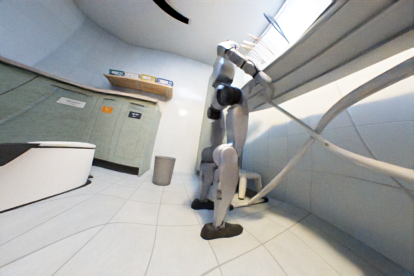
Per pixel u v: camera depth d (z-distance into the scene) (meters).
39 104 0.632
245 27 1.085
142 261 0.176
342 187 0.362
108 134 0.791
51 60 1.006
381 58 0.311
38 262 0.193
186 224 0.356
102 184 0.461
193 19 1.058
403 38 0.280
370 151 0.334
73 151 0.352
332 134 0.415
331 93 0.439
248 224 0.382
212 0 0.889
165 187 0.759
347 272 0.239
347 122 0.379
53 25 1.044
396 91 0.338
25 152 0.312
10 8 0.934
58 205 0.297
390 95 0.341
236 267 0.186
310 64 0.311
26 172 0.307
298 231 0.305
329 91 0.447
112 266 0.171
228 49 0.373
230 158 0.350
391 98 0.338
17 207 0.306
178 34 1.310
